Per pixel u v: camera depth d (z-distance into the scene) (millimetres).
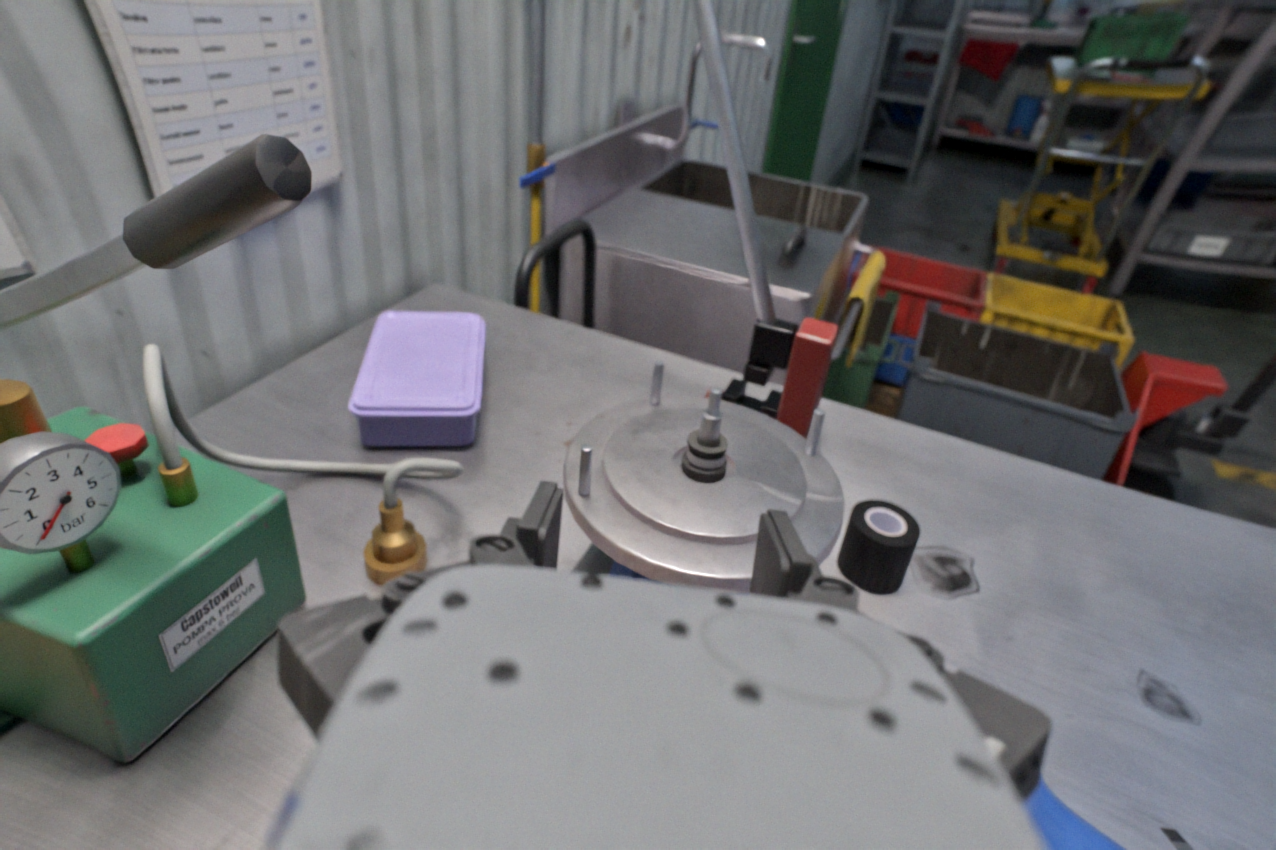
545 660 108
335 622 147
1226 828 479
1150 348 3263
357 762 87
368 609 154
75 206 583
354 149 836
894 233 4280
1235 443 2650
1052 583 635
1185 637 600
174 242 302
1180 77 3260
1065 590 629
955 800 91
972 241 4285
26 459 375
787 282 1171
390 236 922
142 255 314
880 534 587
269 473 663
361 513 630
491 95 1038
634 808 80
